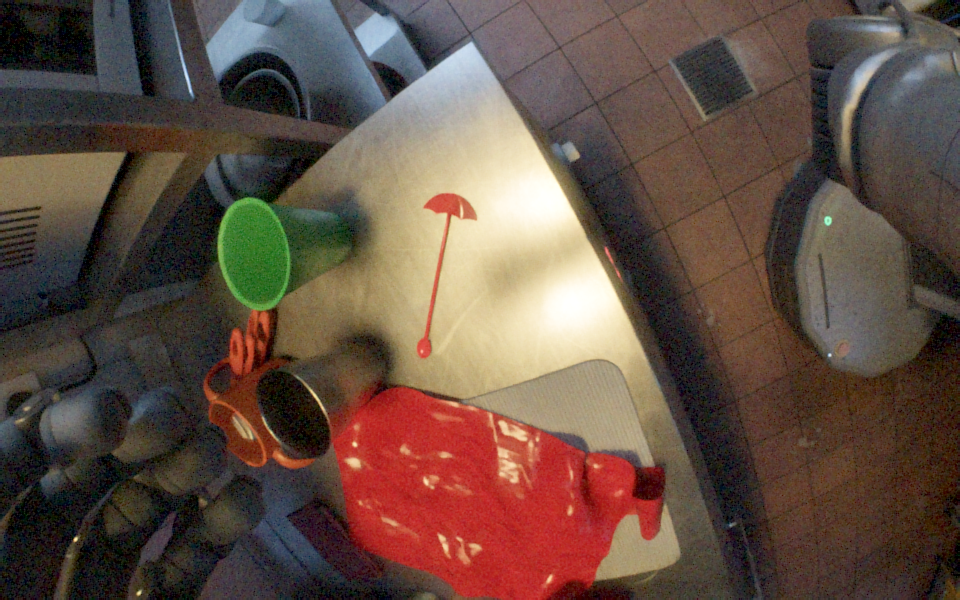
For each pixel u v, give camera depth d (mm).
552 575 349
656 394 295
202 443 87
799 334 837
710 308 1025
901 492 837
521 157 293
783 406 990
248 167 693
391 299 354
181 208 662
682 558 315
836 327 692
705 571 309
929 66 57
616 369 299
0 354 257
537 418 329
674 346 1080
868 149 88
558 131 1066
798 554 1030
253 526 92
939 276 474
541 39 1020
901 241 591
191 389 512
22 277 277
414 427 362
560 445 312
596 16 955
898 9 87
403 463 374
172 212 328
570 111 1043
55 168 216
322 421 326
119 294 393
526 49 1040
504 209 306
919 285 554
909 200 71
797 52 780
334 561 474
